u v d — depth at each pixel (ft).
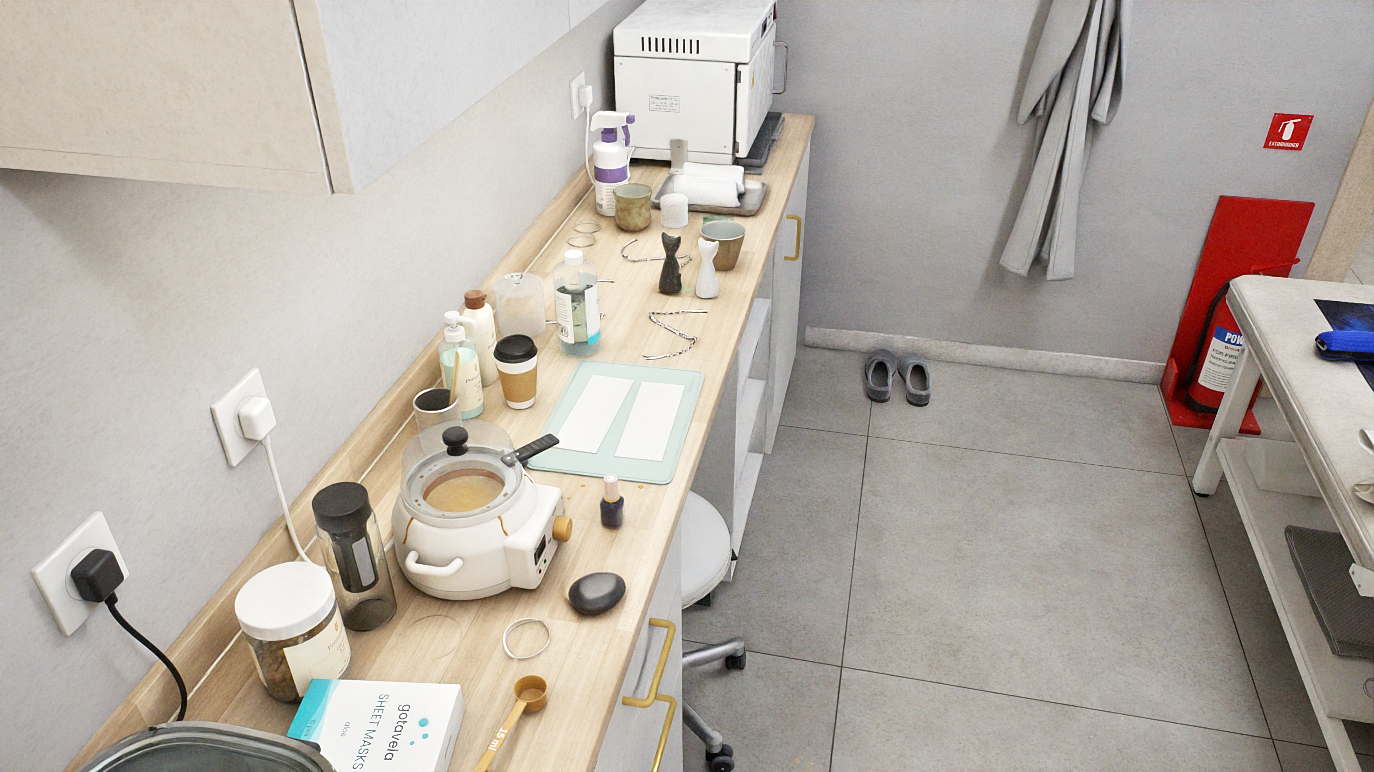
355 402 4.507
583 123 7.275
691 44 7.229
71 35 2.254
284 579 3.416
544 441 4.083
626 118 6.649
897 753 6.607
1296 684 7.069
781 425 9.787
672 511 4.316
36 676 2.882
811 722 6.820
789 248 8.255
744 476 8.495
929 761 6.554
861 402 10.121
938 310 10.483
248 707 3.445
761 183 7.372
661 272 5.985
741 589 7.896
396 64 2.438
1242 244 9.304
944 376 10.527
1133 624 7.560
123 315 3.052
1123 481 9.021
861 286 10.531
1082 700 6.963
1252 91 8.651
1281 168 8.944
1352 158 8.723
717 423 6.713
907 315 10.597
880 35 9.091
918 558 8.185
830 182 9.973
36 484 2.802
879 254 10.283
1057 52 8.386
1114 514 8.637
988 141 9.399
